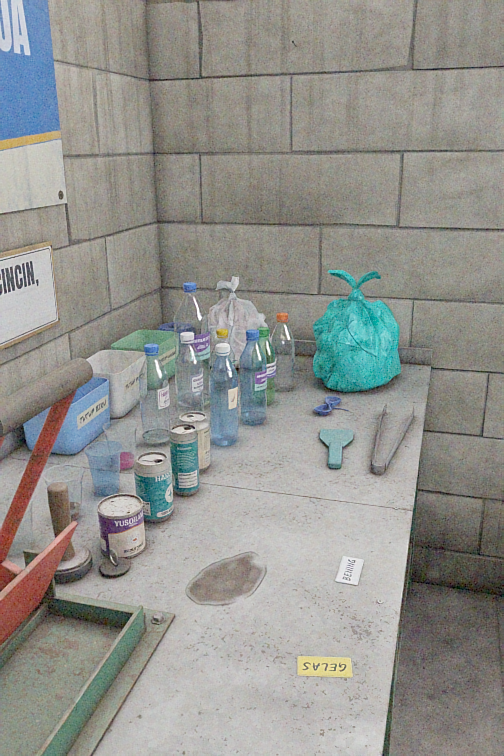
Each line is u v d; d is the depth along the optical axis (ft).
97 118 5.797
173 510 4.093
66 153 5.375
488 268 6.378
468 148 6.106
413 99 6.106
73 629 3.064
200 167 6.850
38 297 5.091
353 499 4.198
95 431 5.072
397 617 3.149
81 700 2.501
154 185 6.988
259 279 7.045
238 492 4.297
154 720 2.598
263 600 3.276
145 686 2.762
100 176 5.909
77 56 5.417
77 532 3.870
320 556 3.621
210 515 4.034
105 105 5.901
